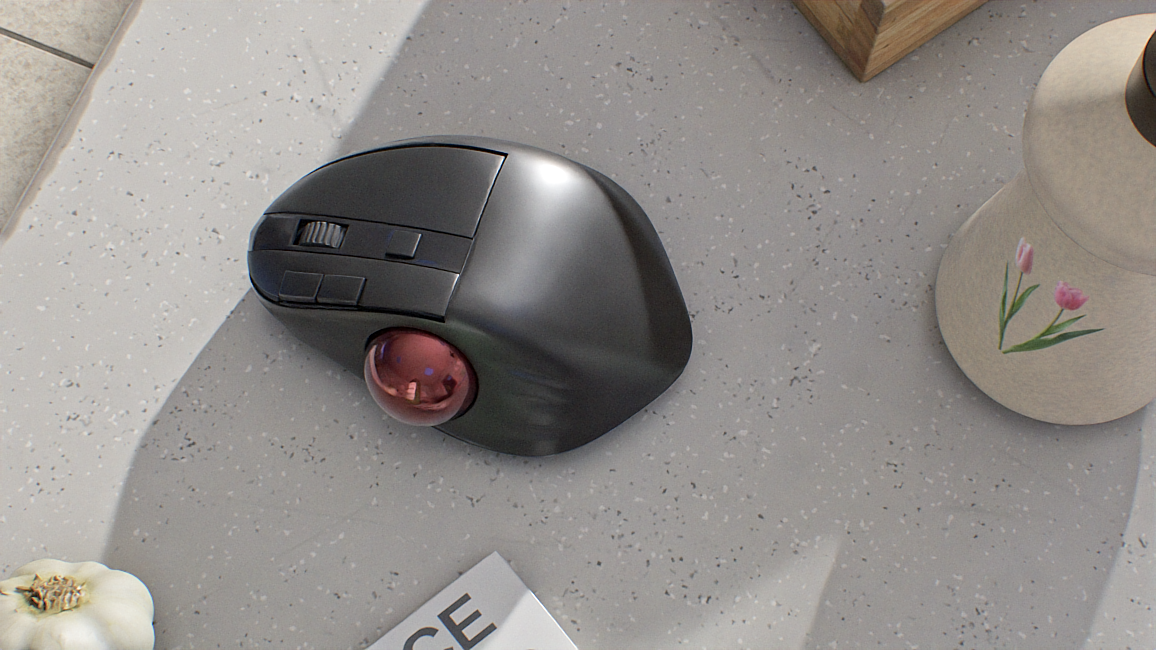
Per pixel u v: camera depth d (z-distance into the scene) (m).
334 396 0.610
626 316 0.592
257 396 0.609
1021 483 0.604
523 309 0.573
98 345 0.614
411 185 0.596
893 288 0.625
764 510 0.600
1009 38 0.656
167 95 0.644
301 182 0.610
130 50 0.649
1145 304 0.542
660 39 0.654
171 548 0.593
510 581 0.585
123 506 0.597
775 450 0.606
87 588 0.561
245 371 0.612
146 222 0.629
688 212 0.633
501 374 0.577
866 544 0.597
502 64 0.650
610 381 0.587
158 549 0.593
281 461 0.602
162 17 0.654
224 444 0.604
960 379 0.615
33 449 0.603
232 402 0.609
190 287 0.621
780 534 0.597
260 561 0.592
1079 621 0.590
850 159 0.640
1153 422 0.611
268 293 0.597
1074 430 0.610
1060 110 0.505
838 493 0.602
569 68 0.650
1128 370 0.572
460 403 0.580
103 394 0.609
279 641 0.584
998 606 0.591
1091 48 0.512
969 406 0.612
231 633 0.584
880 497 0.602
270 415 0.607
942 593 0.592
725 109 0.646
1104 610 0.591
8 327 0.616
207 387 0.610
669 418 0.609
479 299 0.571
